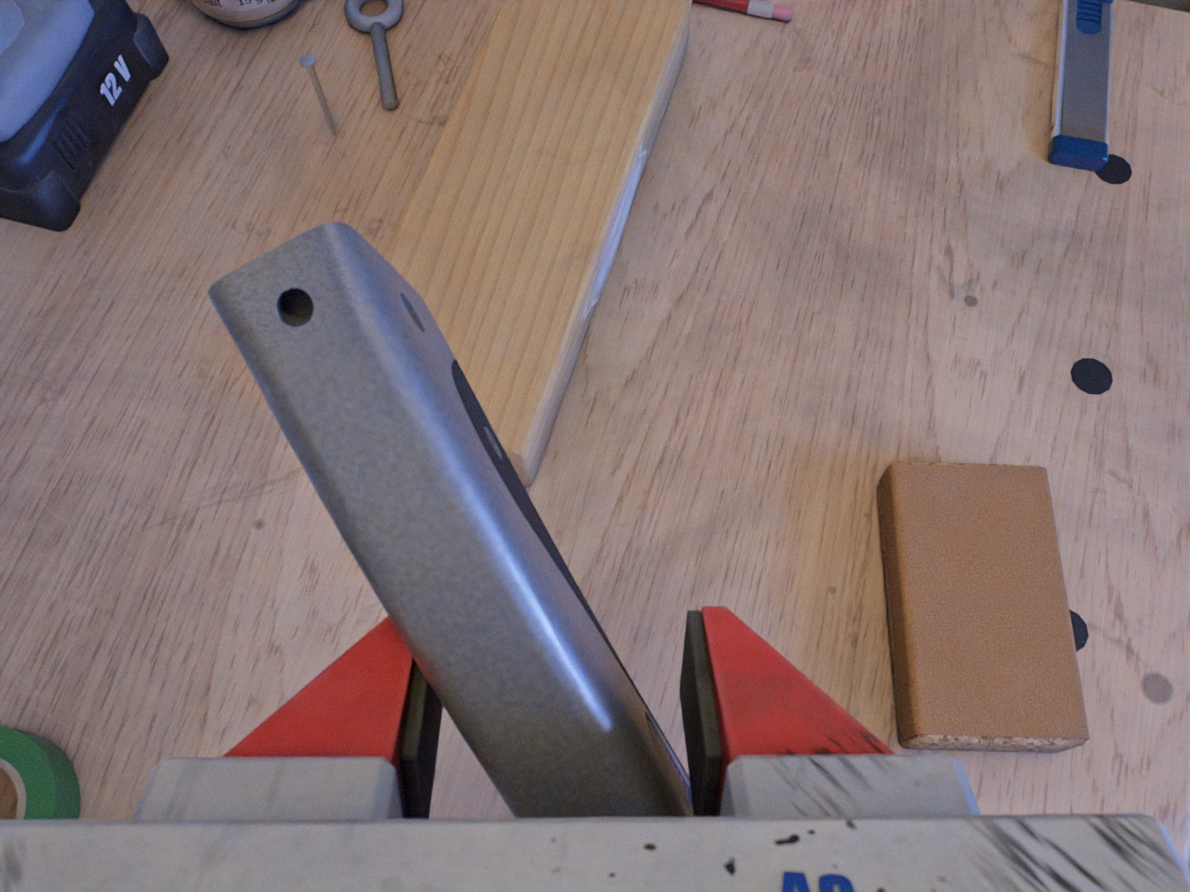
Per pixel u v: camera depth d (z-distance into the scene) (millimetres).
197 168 507
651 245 484
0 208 486
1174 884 86
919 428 444
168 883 84
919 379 454
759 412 448
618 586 417
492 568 114
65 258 486
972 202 492
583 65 481
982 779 385
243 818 104
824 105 518
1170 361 456
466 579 114
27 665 407
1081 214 489
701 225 489
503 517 116
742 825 89
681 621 411
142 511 433
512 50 485
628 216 491
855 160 503
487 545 114
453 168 457
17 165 457
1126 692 397
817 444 442
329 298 110
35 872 84
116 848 86
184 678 404
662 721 395
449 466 112
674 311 470
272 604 416
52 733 396
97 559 425
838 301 471
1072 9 529
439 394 114
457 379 128
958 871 86
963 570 388
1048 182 496
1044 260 478
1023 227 486
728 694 125
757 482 435
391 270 123
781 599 414
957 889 85
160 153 511
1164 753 388
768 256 481
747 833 89
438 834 88
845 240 484
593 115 468
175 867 85
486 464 118
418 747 122
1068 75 511
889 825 90
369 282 112
